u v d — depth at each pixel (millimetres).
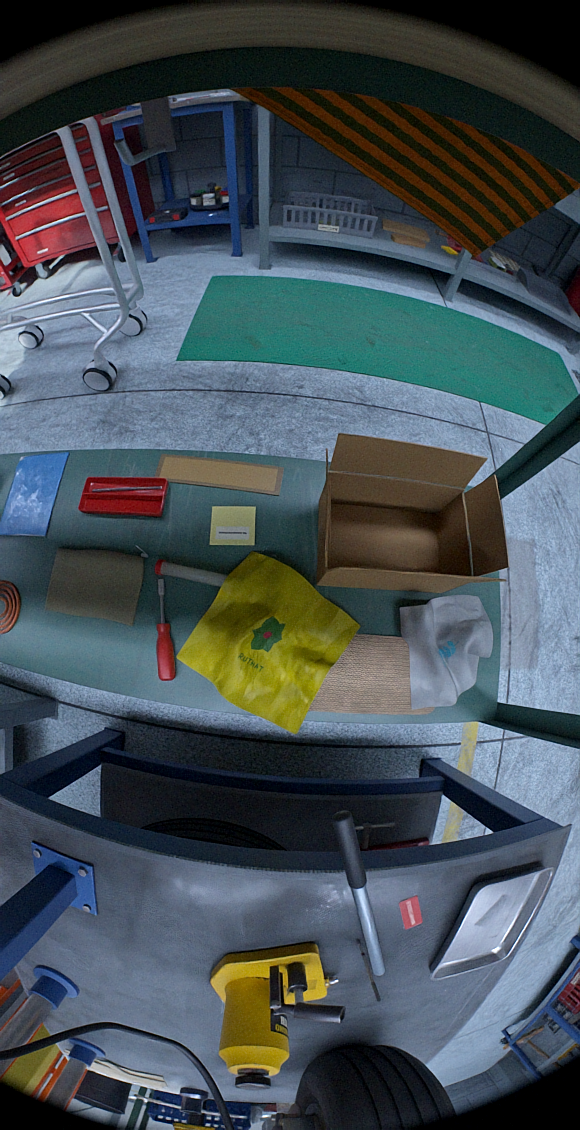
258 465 624
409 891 255
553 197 99
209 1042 160
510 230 164
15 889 238
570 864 562
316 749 708
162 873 264
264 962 214
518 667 745
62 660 539
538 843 258
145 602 566
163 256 1183
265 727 721
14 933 124
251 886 263
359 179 912
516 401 954
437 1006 176
